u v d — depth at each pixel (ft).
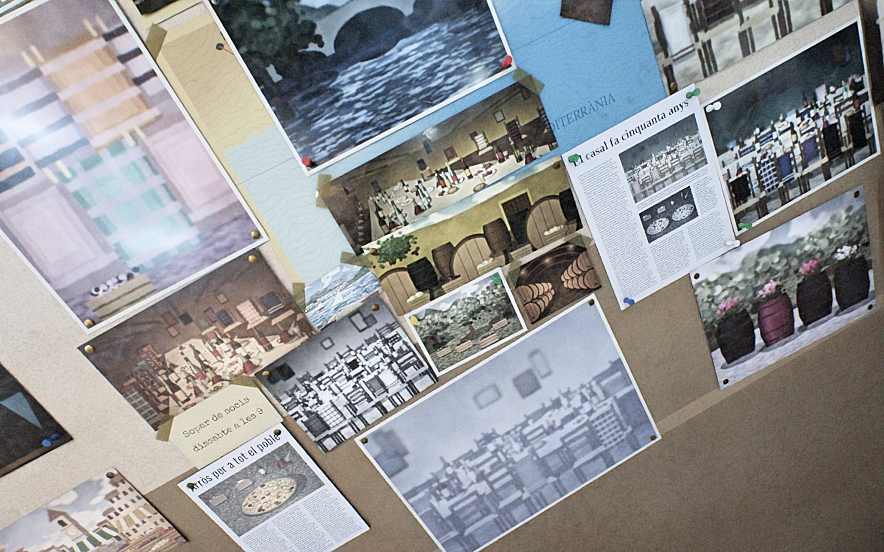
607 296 1.512
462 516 1.651
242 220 1.229
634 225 1.453
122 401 1.310
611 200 1.413
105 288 1.215
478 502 1.647
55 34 1.043
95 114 1.100
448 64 1.216
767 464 1.873
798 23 1.369
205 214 1.208
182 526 1.456
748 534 1.970
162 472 1.392
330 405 1.428
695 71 1.350
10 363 1.226
